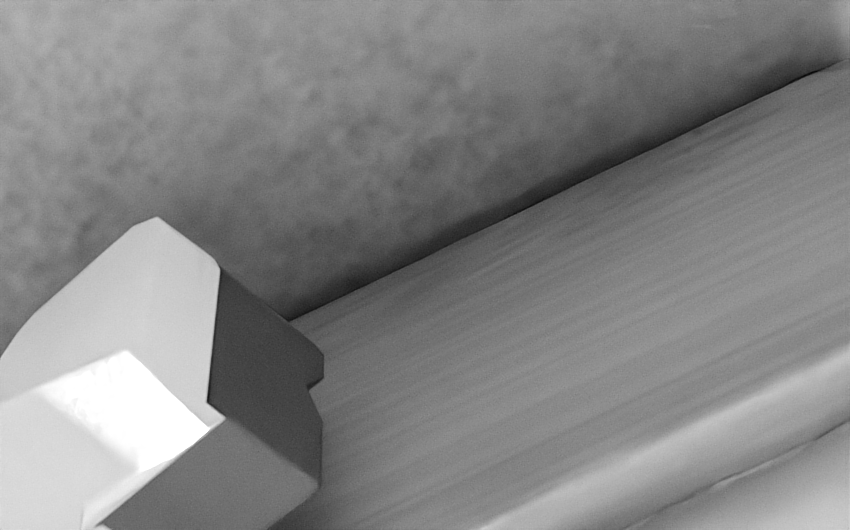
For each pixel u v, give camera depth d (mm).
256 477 118
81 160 139
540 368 132
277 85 139
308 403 124
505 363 134
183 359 115
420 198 151
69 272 146
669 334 129
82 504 96
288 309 155
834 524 120
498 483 123
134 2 131
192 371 115
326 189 148
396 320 145
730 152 145
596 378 128
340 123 143
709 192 141
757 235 134
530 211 150
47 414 99
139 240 125
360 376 141
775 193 137
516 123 149
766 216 135
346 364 143
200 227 146
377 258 154
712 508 126
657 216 142
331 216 150
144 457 104
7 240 142
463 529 121
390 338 143
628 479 121
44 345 126
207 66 136
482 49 143
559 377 130
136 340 114
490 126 148
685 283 133
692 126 155
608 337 132
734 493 126
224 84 138
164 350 114
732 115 149
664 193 144
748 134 146
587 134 152
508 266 145
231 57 136
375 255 154
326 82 140
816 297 125
